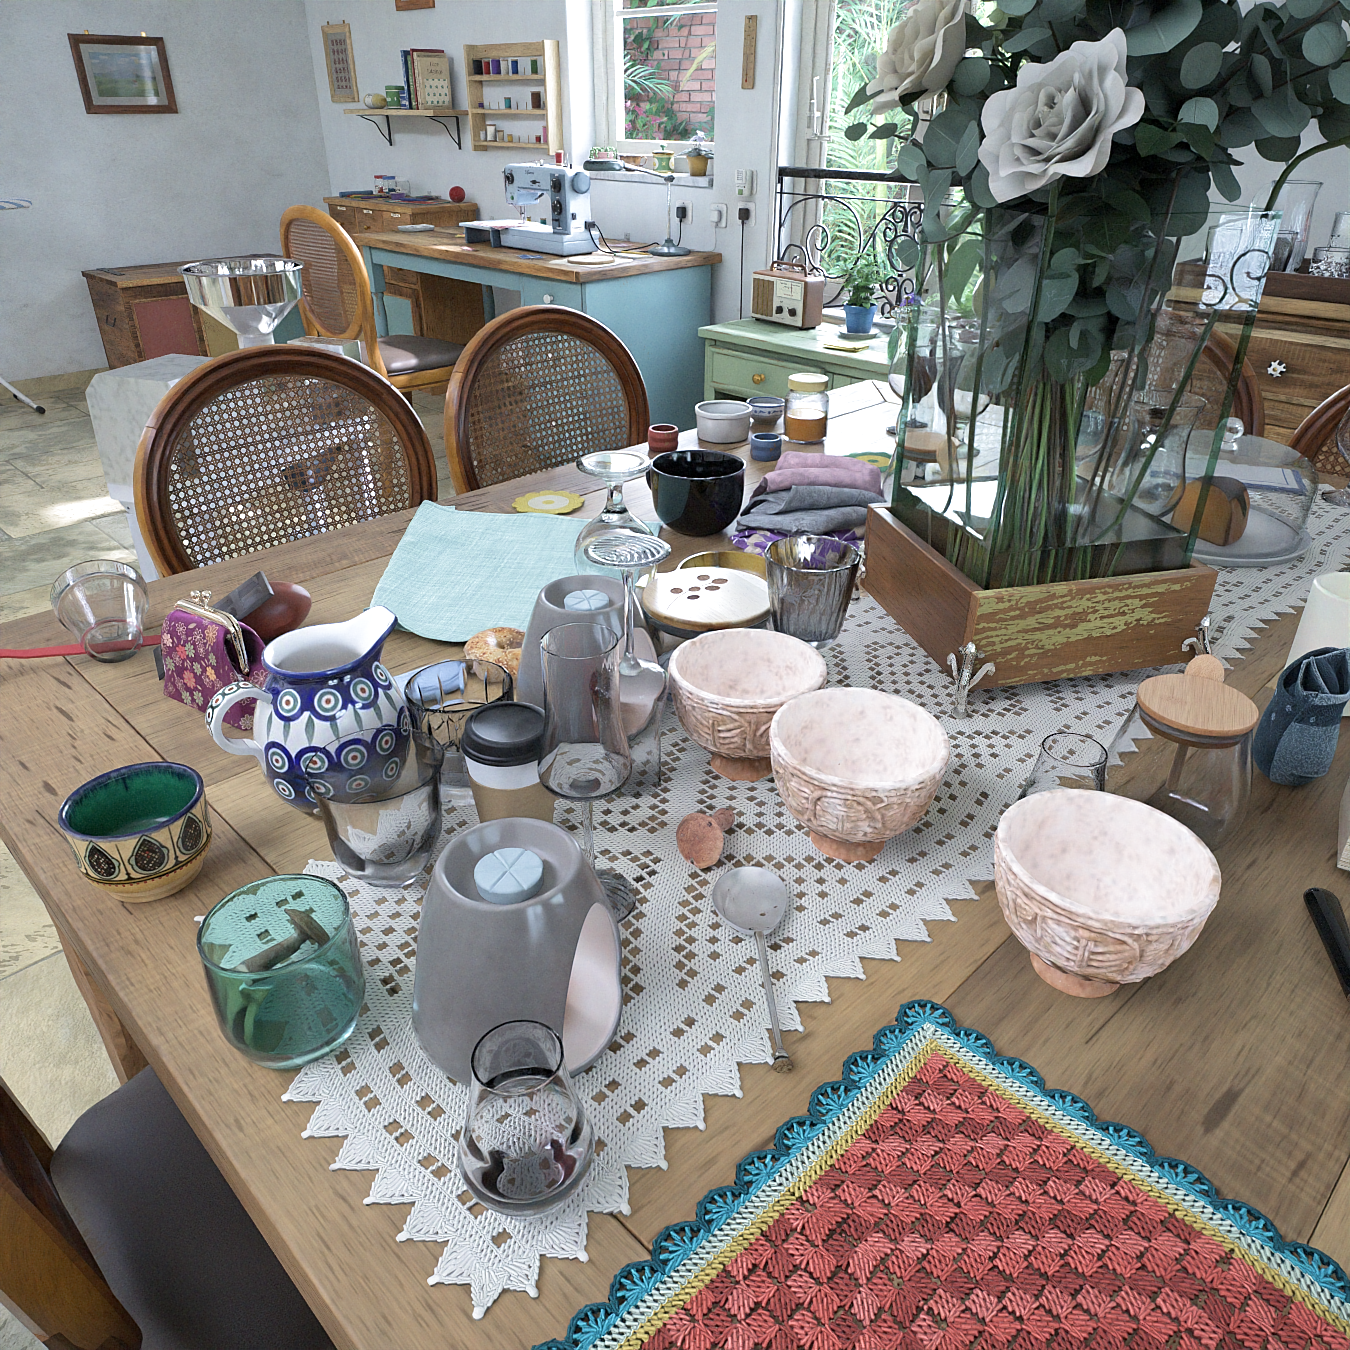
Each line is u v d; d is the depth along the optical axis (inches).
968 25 30.00
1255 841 29.94
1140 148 25.90
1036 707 36.47
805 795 27.01
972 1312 18.26
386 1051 23.16
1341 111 30.95
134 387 83.35
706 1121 21.70
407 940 26.22
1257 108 27.32
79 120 187.69
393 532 51.17
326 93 212.59
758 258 148.34
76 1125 36.42
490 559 48.09
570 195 143.59
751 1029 23.72
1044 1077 22.69
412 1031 23.65
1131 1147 20.99
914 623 38.72
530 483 57.76
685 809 31.02
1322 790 32.17
